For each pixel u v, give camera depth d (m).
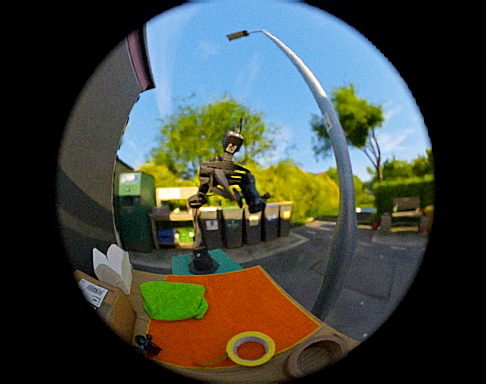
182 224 3.294
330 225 3.020
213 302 0.196
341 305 0.395
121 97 0.163
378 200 1.769
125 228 1.377
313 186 4.981
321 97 0.393
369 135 4.925
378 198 1.770
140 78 0.216
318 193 4.912
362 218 1.851
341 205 0.393
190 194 2.604
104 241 0.158
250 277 0.321
